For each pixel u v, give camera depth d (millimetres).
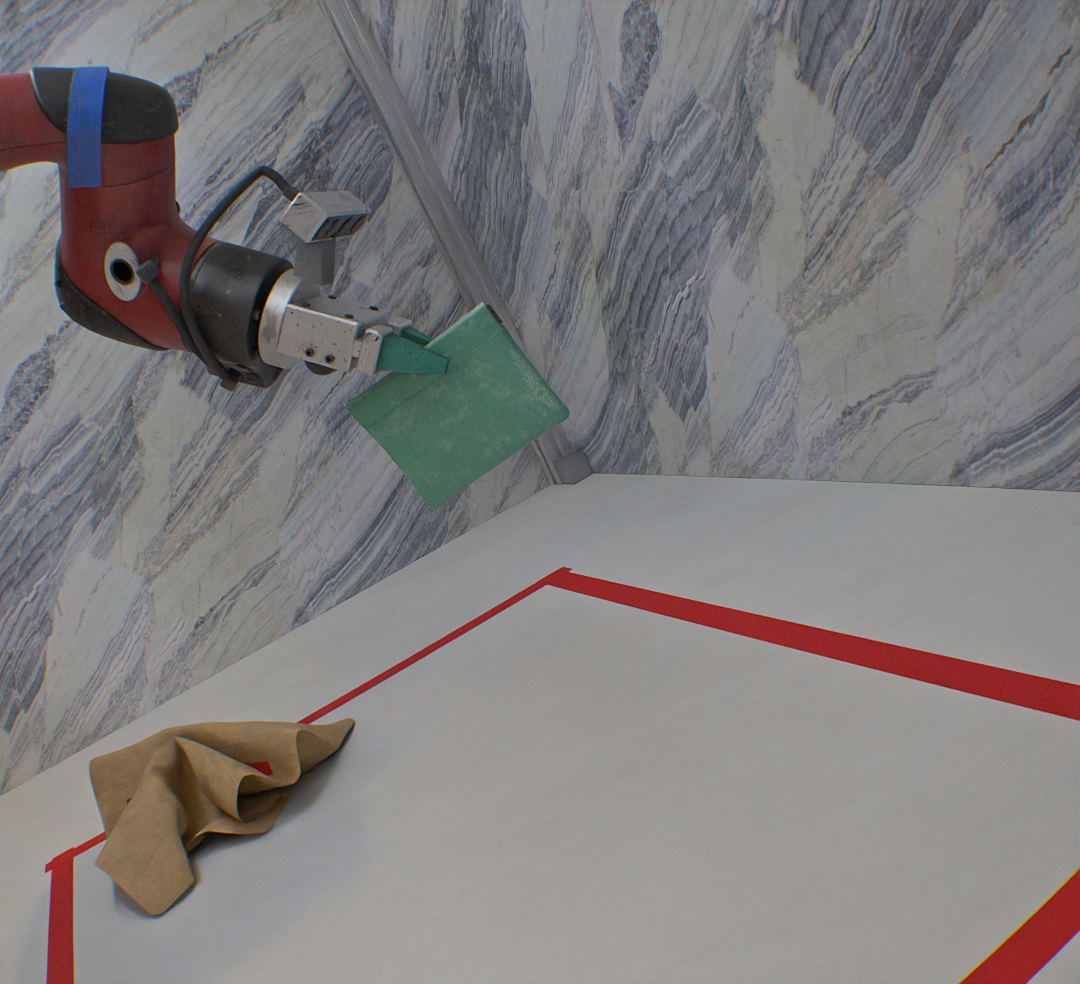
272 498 1558
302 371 1562
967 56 667
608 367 1424
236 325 742
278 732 945
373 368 735
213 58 1486
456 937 637
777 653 800
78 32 1415
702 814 644
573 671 956
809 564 927
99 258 736
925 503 923
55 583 1461
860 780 594
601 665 940
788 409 1110
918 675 667
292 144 1535
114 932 847
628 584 1102
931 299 839
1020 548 751
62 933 887
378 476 1607
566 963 563
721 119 959
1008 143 679
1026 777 512
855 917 486
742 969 492
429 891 705
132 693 1505
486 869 701
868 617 779
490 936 622
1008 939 414
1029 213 696
